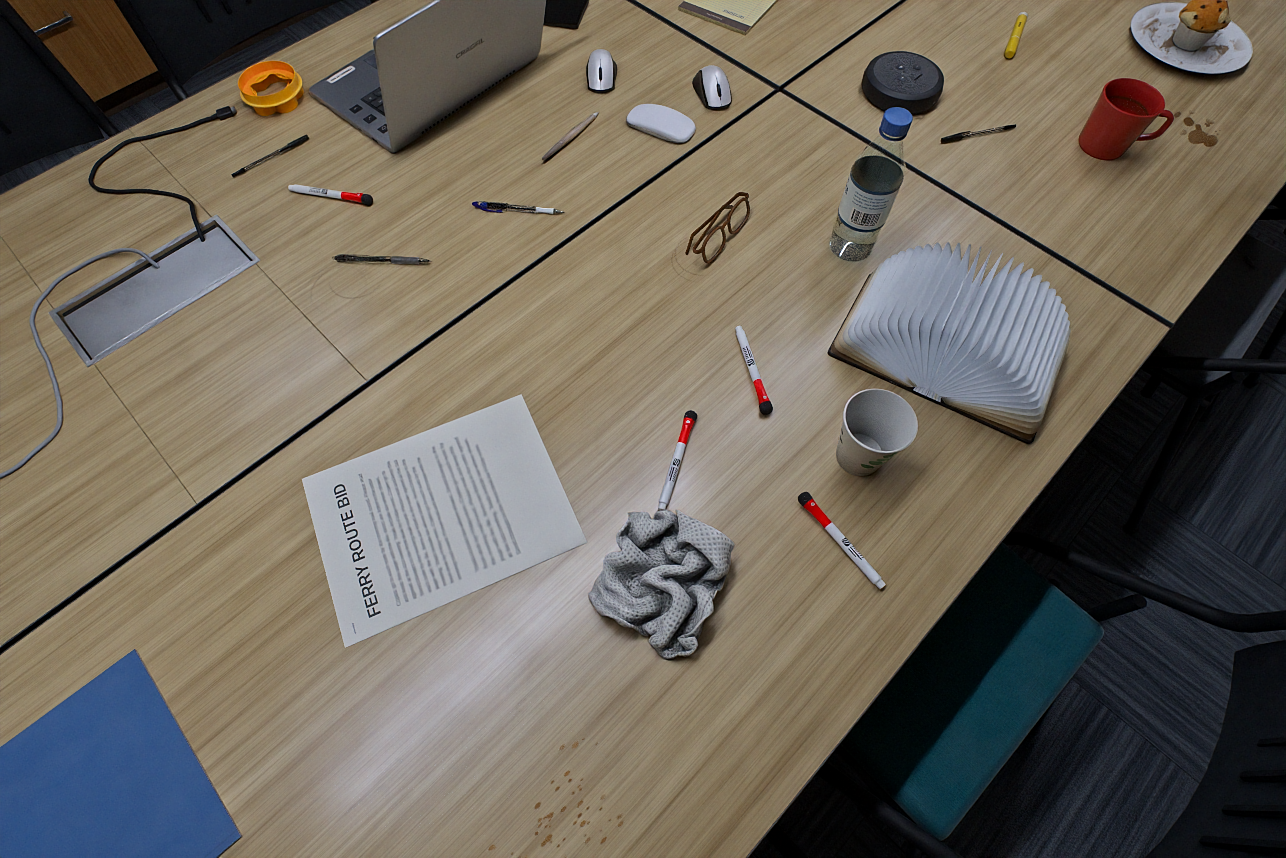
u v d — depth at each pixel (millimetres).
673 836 654
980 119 1115
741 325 927
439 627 745
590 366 898
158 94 2281
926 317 798
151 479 826
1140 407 1717
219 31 1400
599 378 890
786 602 756
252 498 814
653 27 1229
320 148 1089
